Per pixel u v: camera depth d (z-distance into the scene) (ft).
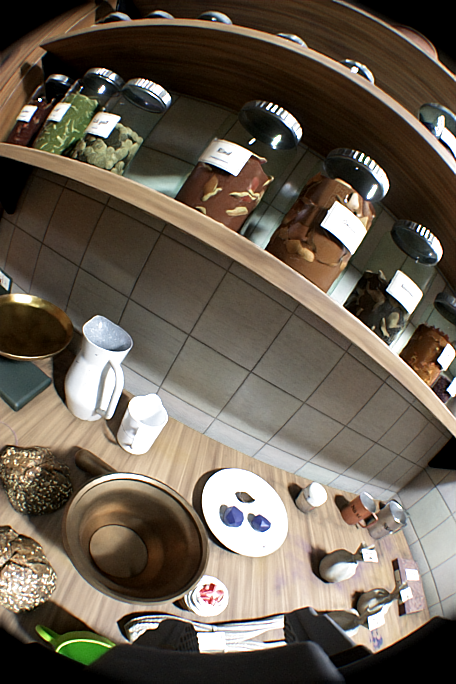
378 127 0.557
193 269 1.413
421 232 0.755
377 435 1.731
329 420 1.699
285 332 1.497
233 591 0.694
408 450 1.789
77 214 1.323
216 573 0.773
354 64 0.449
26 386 1.014
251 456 1.877
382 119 0.494
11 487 0.538
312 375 1.581
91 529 0.624
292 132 0.694
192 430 1.693
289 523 1.283
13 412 0.888
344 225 0.704
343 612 0.512
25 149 0.532
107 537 0.653
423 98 0.490
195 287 1.449
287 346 1.527
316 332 1.479
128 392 1.645
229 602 0.624
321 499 1.386
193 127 1.088
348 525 1.444
